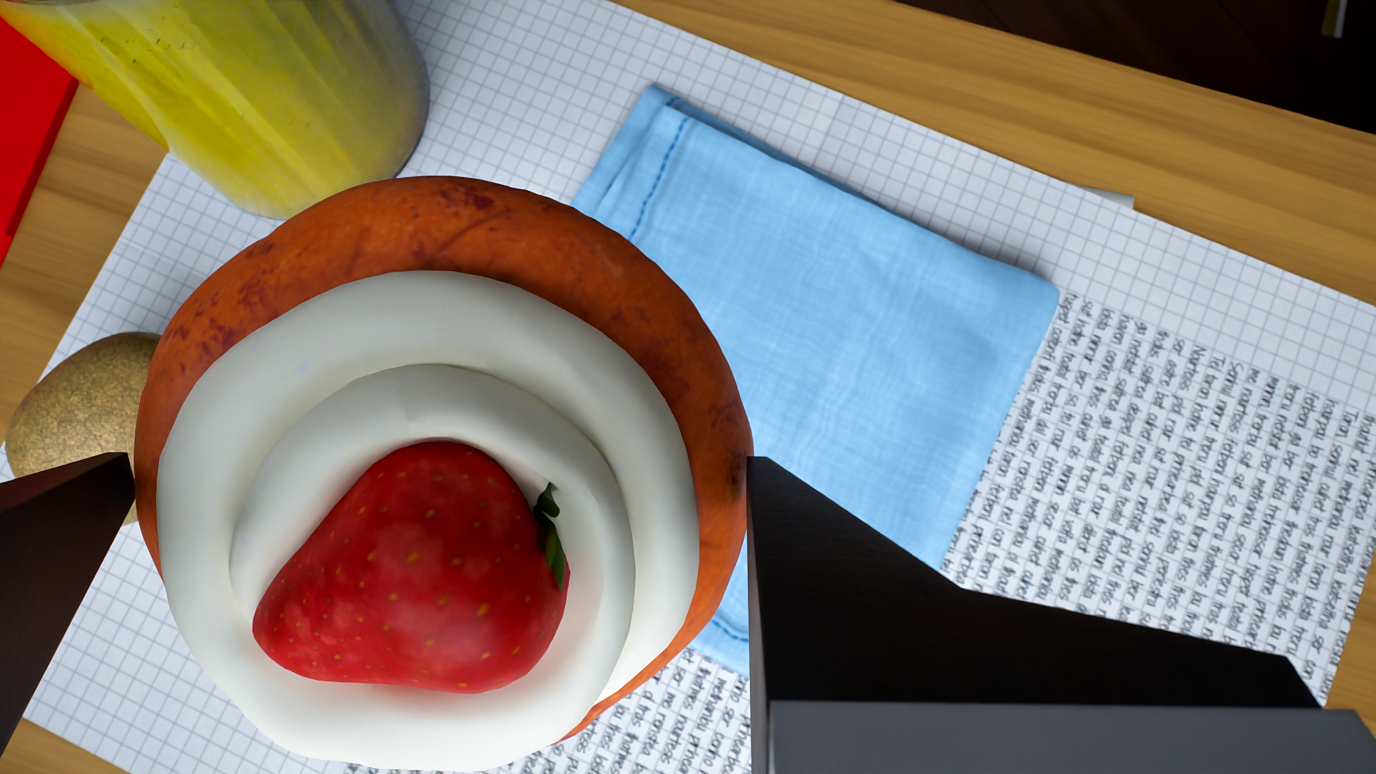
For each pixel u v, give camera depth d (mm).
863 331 291
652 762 275
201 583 119
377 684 121
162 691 283
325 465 109
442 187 125
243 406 114
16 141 313
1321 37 1099
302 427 110
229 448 114
